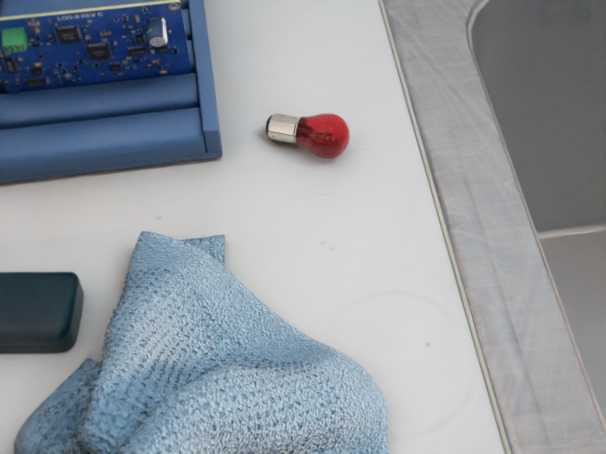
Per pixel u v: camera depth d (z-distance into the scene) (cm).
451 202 51.8
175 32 52.3
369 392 43.9
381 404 44.0
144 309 44.2
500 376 45.8
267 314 47.7
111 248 50.9
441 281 49.4
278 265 50.1
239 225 51.6
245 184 53.2
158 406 38.7
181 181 53.4
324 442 43.1
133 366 40.8
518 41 65.8
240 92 57.2
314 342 46.7
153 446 37.4
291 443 41.7
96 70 54.0
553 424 44.6
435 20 60.2
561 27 65.6
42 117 53.4
